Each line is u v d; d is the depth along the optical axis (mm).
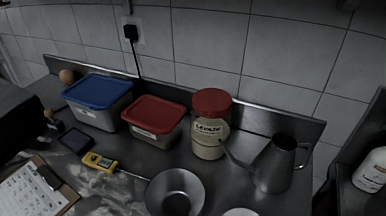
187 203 418
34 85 831
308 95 467
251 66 490
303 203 407
